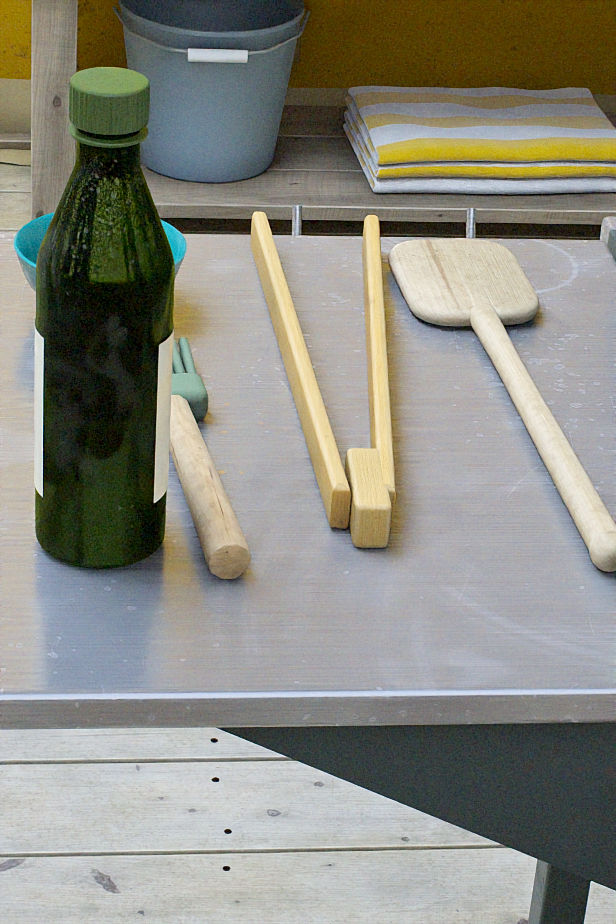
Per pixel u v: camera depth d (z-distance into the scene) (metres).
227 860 2.081
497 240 1.231
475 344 1.120
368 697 0.862
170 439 0.995
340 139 3.362
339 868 2.081
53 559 0.926
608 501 0.995
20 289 1.141
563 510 0.986
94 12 3.452
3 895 2.019
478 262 1.178
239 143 3.158
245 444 1.019
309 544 0.949
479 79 3.576
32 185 3.075
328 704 0.861
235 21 3.282
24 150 3.502
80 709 0.850
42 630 0.882
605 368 1.107
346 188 3.203
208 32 3.040
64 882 2.040
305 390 1.023
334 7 3.487
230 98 3.107
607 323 1.150
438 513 0.977
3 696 0.845
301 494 0.984
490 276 1.164
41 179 3.071
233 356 1.092
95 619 0.891
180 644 0.879
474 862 2.100
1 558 0.924
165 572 0.923
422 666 0.877
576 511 0.964
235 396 1.057
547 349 1.120
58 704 0.848
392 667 0.875
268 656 0.876
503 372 1.075
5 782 2.158
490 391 1.078
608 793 0.921
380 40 3.523
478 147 3.182
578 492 0.971
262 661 0.873
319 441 0.984
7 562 0.922
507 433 1.043
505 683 0.871
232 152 3.163
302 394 1.026
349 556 0.943
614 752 0.911
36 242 1.128
